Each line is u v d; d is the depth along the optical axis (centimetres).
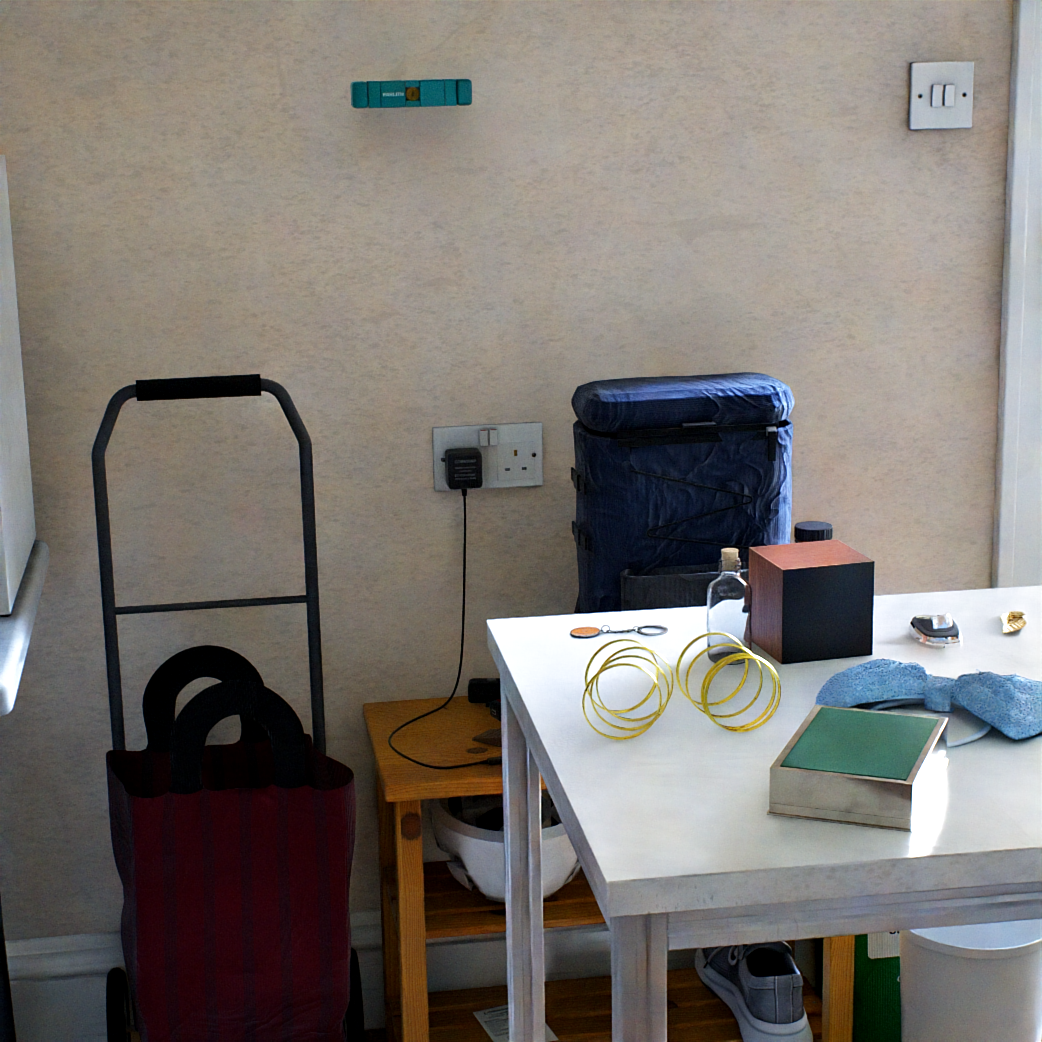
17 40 245.5
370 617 269.8
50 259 252.2
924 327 272.7
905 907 140.7
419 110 255.2
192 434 260.2
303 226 256.3
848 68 262.7
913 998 254.4
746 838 141.6
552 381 266.2
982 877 139.1
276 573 266.3
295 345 259.7
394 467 265.5
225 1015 240.3
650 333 266.8
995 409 277.1
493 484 267.3
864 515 277.7
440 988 281.8
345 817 237.7
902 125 265.7
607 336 266.0
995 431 277.9
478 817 268.3
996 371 275.8
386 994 275.4
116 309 255.0
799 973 258.3
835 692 166.5
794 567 177.5
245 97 251.4
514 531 270.2
